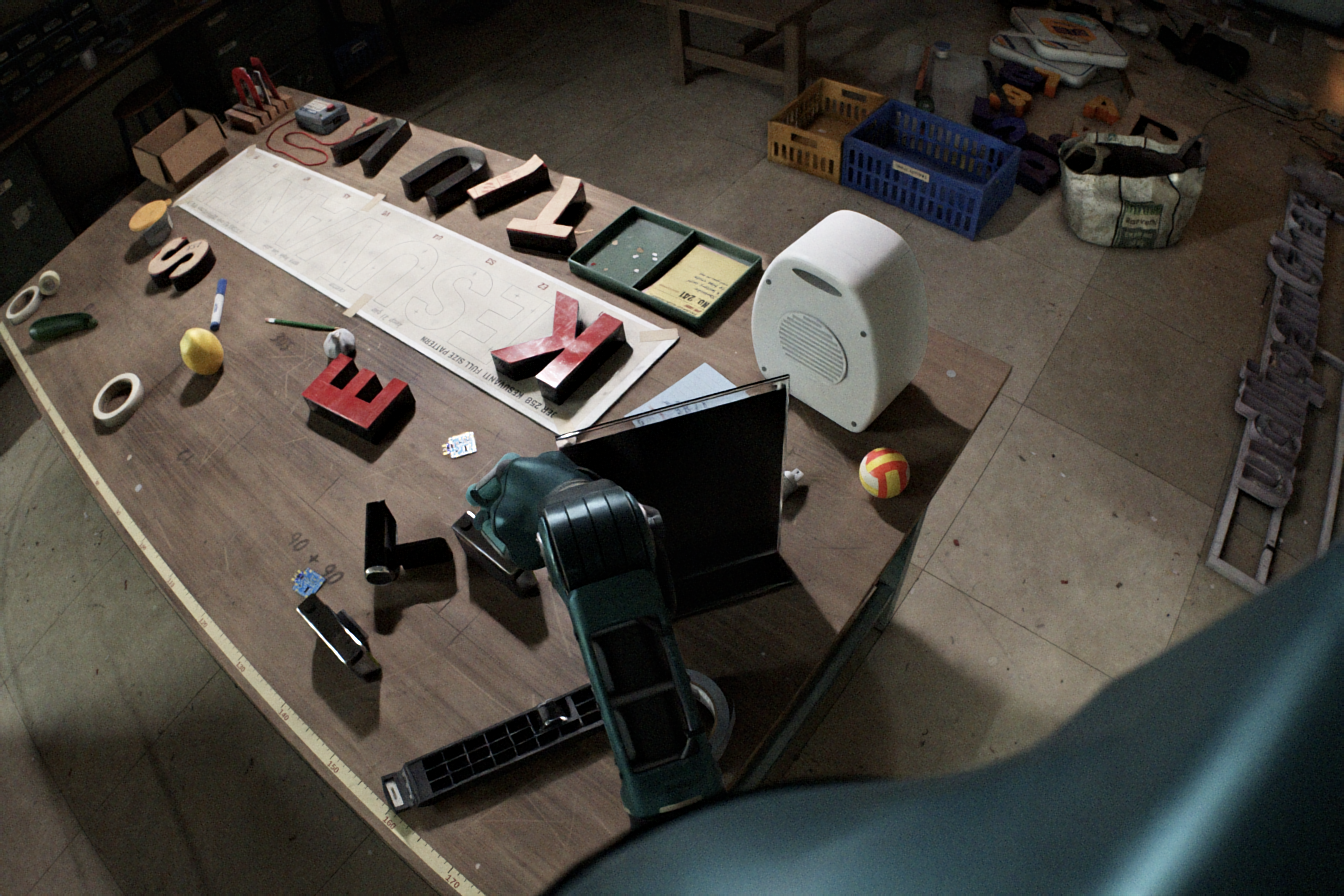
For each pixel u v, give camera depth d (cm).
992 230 253.2
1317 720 5.5
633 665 51.5
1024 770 9.2
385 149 157.8
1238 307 227.8
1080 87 309.1
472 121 317.4
